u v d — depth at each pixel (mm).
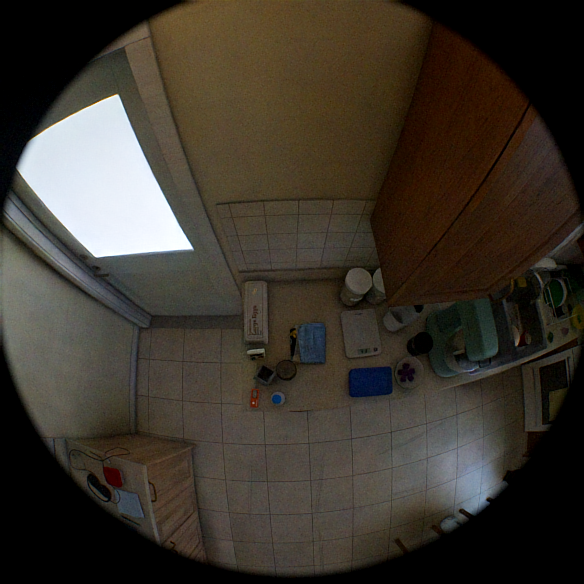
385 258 766
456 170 368
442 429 1733
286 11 285
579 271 1137
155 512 840
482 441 1631
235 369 1978
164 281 1515
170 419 1773
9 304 680
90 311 1413
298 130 566
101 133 563
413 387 1016
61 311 1108
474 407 1789
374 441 1732
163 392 1866
